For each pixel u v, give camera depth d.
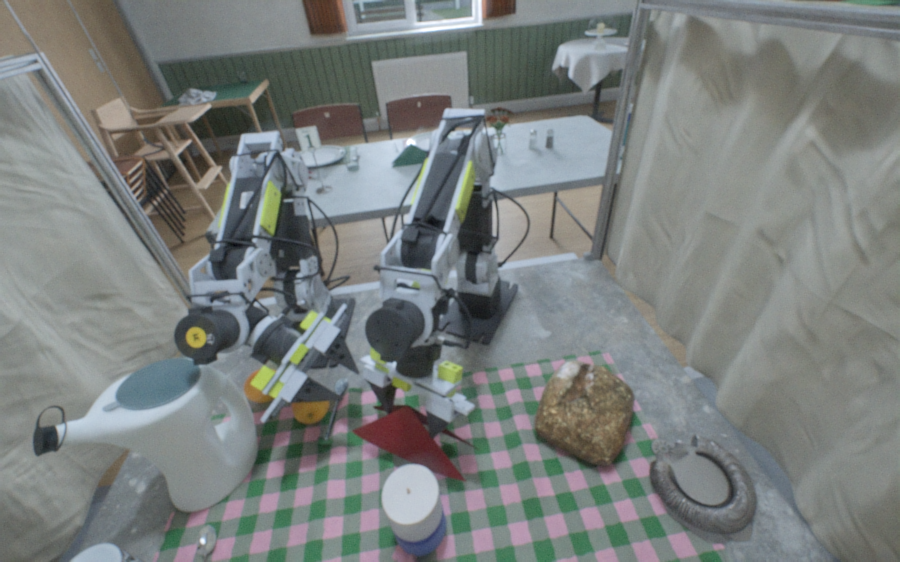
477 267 0.785
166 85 3.957
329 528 0.576
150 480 0.654
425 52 4.209
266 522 0.590
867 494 0.455
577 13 4.251
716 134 0.624
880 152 0.402
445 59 4.202
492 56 4.351
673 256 0.781
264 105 4.238
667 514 0.561
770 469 1.350
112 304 0.729
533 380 0.756
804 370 0.527
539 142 1.910
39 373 0.570
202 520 0.598
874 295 0.433
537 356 0.803
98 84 3.079
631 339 0.820
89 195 0.710
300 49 3.991
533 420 0.690
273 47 3.925
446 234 0.513
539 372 0.770
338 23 3.853
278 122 4.108
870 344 0.449
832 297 0.468
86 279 0.683
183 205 3.346
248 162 0.683
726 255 0.647
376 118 4.521
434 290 0.482
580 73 3.734
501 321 0.888
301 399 0.573
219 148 4.166
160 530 0.592
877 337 0.441
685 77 0.652
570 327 0.859
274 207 0.643
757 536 0.534
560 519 0.566
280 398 0.570
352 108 2.444
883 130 0.400
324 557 0.549
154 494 0.636
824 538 0.516
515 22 4.174
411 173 1.724
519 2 4.092
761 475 0.594
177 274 0.878
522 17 4.180
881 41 0.394
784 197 0.518
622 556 0.526
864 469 0.460
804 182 0.493
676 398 0.706
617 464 0.621
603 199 0.930
